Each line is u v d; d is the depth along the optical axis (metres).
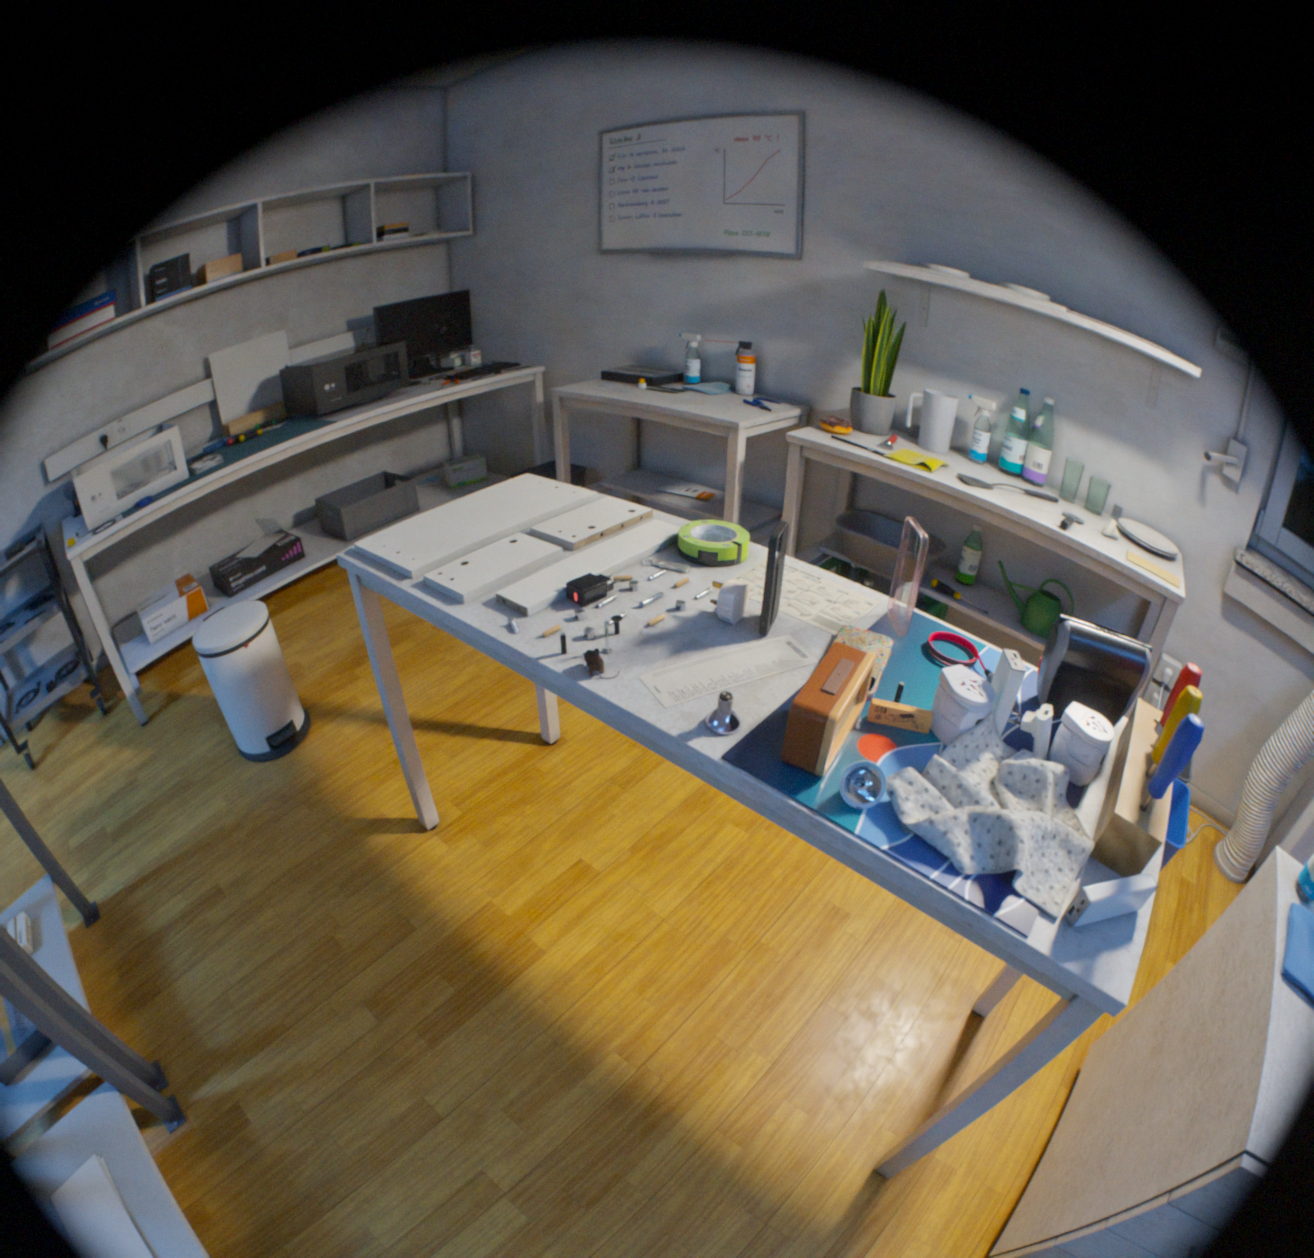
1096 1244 0.577
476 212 2.300
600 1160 1.093
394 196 2.123
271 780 1.808
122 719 2.053
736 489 1.954
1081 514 1.459
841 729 0.733
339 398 2.136
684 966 1.405
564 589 0.966
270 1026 1.249
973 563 1.875
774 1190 1.040
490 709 2.030
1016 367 1.457
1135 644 0.676
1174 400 1.143
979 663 0.867
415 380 2.611
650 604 0.960
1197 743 0.483
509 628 0.916
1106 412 1.335
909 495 1.988
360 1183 1.019
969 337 1.498
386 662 1.317
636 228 1.938
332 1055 1.217
